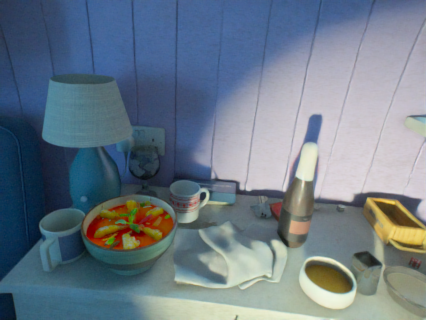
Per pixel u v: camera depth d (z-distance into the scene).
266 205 0.837
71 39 0.785
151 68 0.796
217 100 0.814
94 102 0.643
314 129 0.825
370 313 0.568
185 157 0.893
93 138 0.652
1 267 0.848
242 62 0.770
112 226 0.600
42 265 0.585
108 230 0.591
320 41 0.736
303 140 0.840
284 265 0.642
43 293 0.583
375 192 0.887
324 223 0.810
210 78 0.792
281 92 0.792
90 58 0.800
